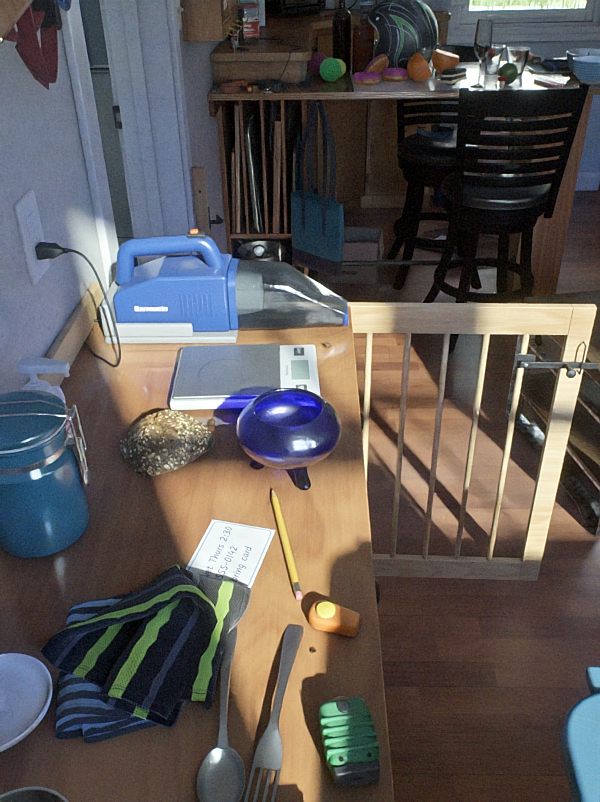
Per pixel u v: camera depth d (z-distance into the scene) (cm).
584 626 175.1
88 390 108.4
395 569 183.1
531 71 292.8
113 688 62.0
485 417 249.7
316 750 60.5
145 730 62.3
